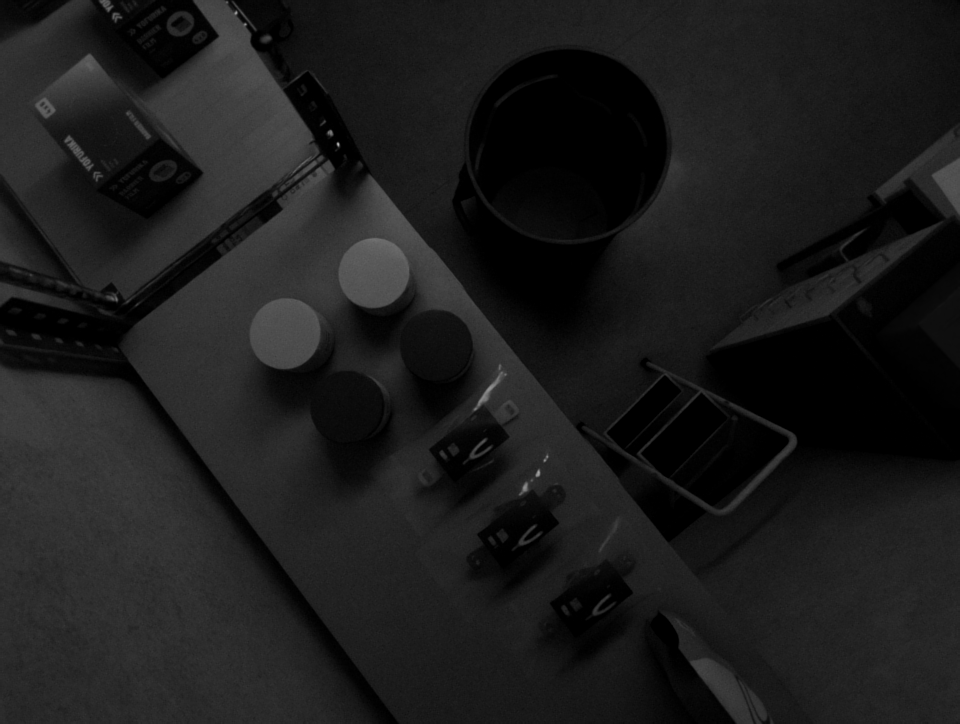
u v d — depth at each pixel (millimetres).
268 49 691
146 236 923
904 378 1528
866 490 1693
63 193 932
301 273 893
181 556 735
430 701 841
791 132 2587
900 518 1475
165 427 920
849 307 1545
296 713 718
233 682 661
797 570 1587
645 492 2484
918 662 1076
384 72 2652
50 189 933
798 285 2311
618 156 2207
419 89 2642
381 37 2665
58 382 763
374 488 866
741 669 834
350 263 815
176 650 620
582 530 854
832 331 1592
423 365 802
